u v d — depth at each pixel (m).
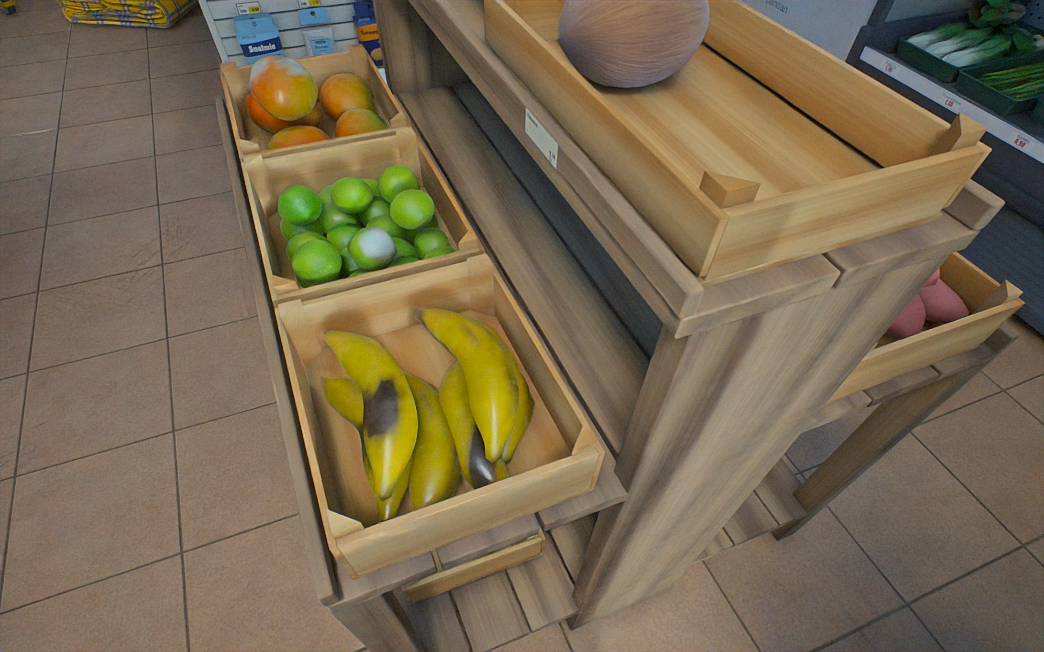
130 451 1.312
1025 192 1.487
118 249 1.742
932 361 0.679
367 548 0.474
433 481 0.525
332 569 0.515
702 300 0.363
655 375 0.437
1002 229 1.569
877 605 1.134
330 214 0.764
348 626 0.562
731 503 0.781
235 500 1.243
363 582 0.515
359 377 0.553
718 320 0.369
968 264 0.680
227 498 1.245
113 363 1.469
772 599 1.137
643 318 0.726
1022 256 1.551
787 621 1.111
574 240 0.820
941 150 0.388
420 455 0.542
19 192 1.908
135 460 1.298
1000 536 1.229
